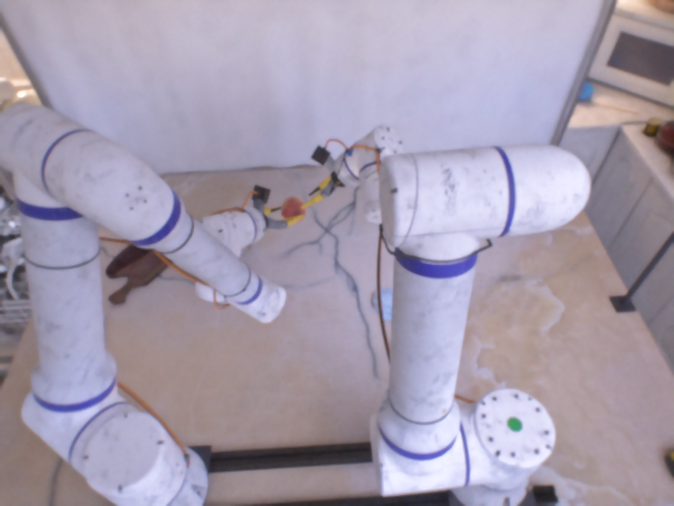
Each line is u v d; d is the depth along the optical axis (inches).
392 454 36.33
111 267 64.78
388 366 55.43
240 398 53.37
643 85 83.50
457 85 68.45
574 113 82.93
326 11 60.08
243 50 63.46
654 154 75.58
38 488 47.87
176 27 60.34
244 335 58.45
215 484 47.74
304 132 73.88
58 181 27.00
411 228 23.39
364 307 60.64
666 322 74.50
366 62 65.10
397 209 22.92
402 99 70.33
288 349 57.11
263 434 50.78
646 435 49.85
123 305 61.64
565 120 72.82
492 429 37.65
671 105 82.41
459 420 35.96
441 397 32.27
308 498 46.75
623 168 82.70
